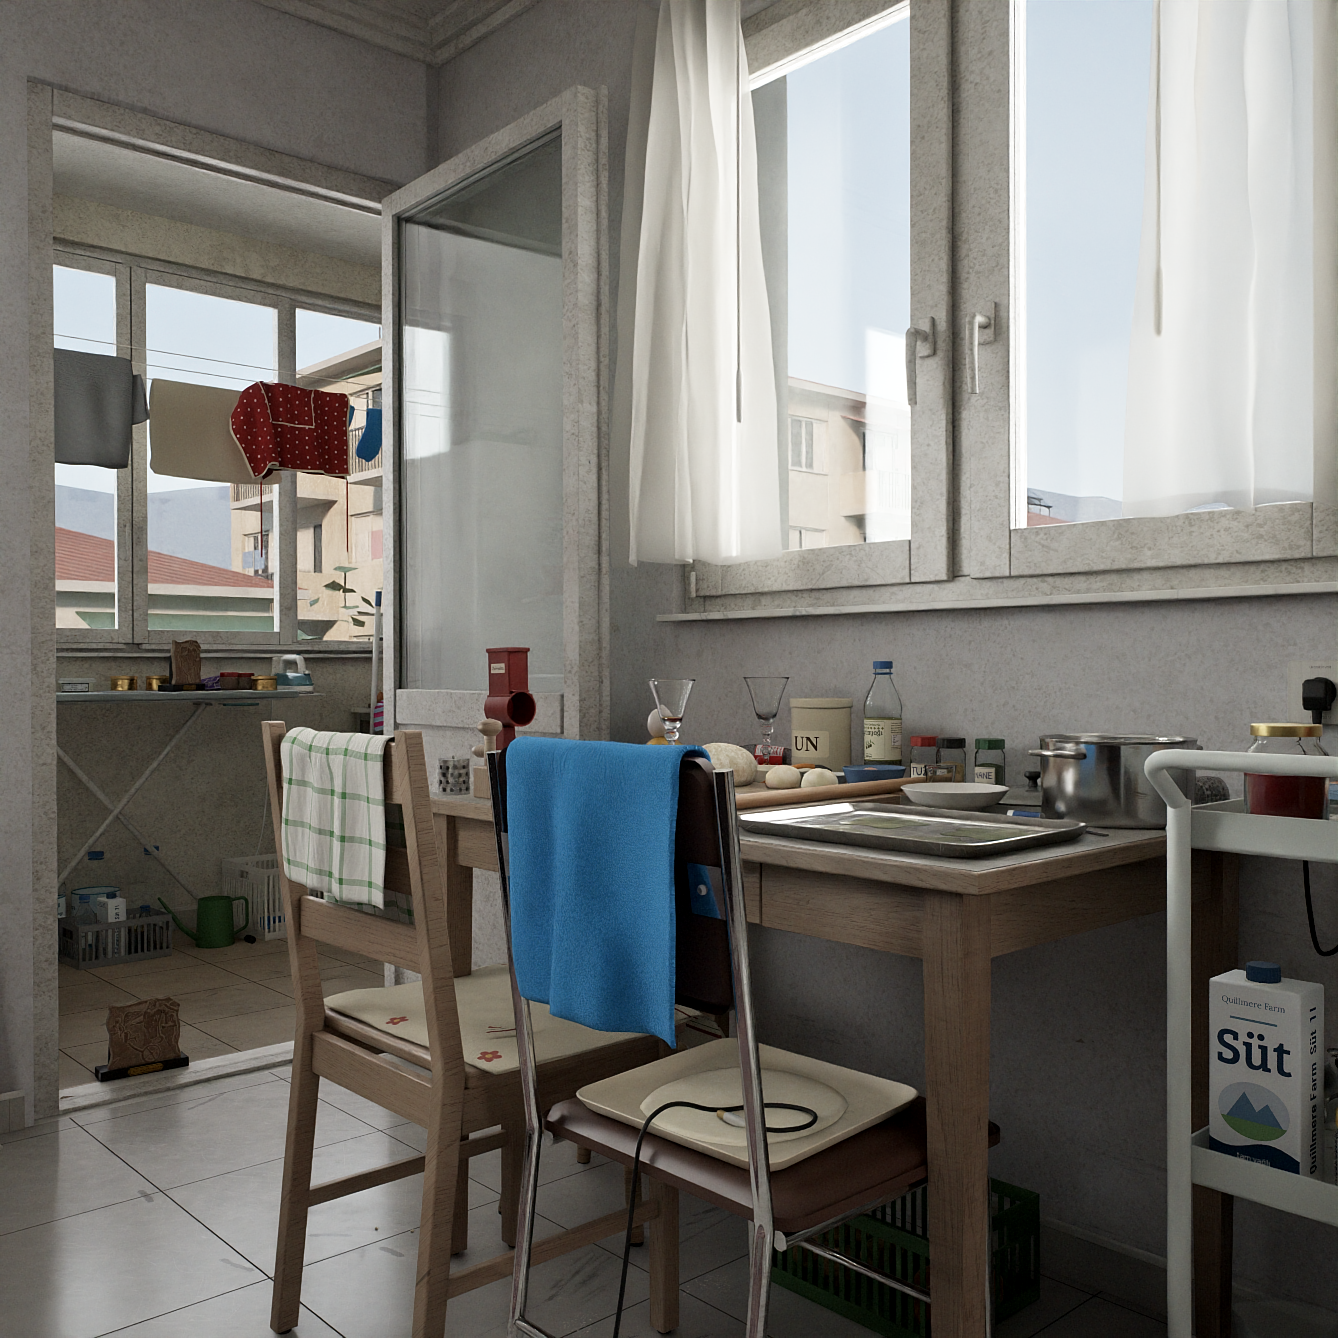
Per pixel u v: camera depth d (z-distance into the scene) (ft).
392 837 5.397
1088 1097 6.467
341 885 5.407
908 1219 7.226
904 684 7.304
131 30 9.189
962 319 7.112
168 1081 9.582
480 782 6.604
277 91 9.936
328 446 15.051
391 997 6.261
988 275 6.904
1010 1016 6.801
